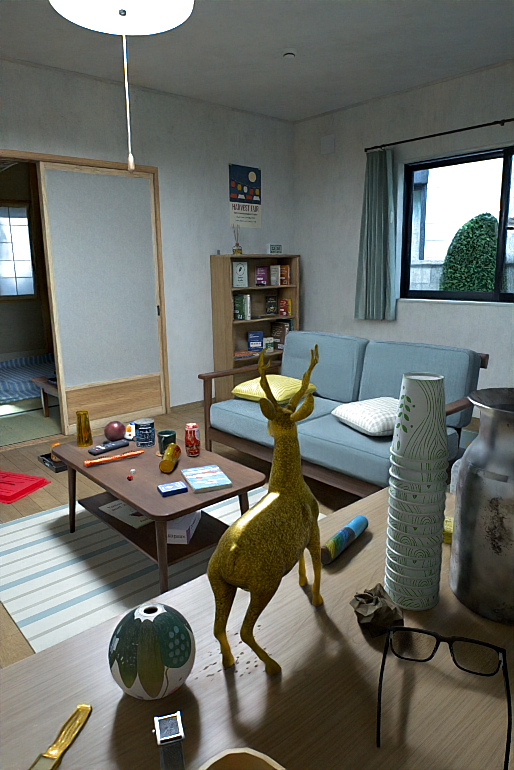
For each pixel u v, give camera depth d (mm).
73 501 2395
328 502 2723
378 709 546
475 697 592
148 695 566
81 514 2620
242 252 4690
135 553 2251
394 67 3524
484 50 3241
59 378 3789
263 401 692
